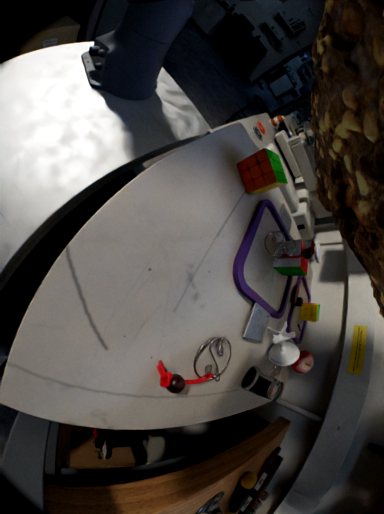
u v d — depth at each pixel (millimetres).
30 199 91
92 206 360
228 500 85
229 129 185
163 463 96
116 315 89
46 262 276
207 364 151
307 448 234
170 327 122
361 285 409
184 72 813
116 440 207
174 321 125
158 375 108
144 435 539
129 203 95
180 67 764
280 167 188
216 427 427
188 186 136
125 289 95
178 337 127
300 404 345
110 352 82
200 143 144
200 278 148
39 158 86
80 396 57
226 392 172
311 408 316
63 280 62
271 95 3103
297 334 406
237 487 98
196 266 145
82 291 72
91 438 276
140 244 104
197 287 145
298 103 2013
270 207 257
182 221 133
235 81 1531
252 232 204
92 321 75
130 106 171
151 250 111
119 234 92
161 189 115
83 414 54
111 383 77
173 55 659
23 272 203
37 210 102
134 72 112
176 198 127
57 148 103
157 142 233
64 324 60
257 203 234
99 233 80
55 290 58
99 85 105
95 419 59
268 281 254
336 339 407
